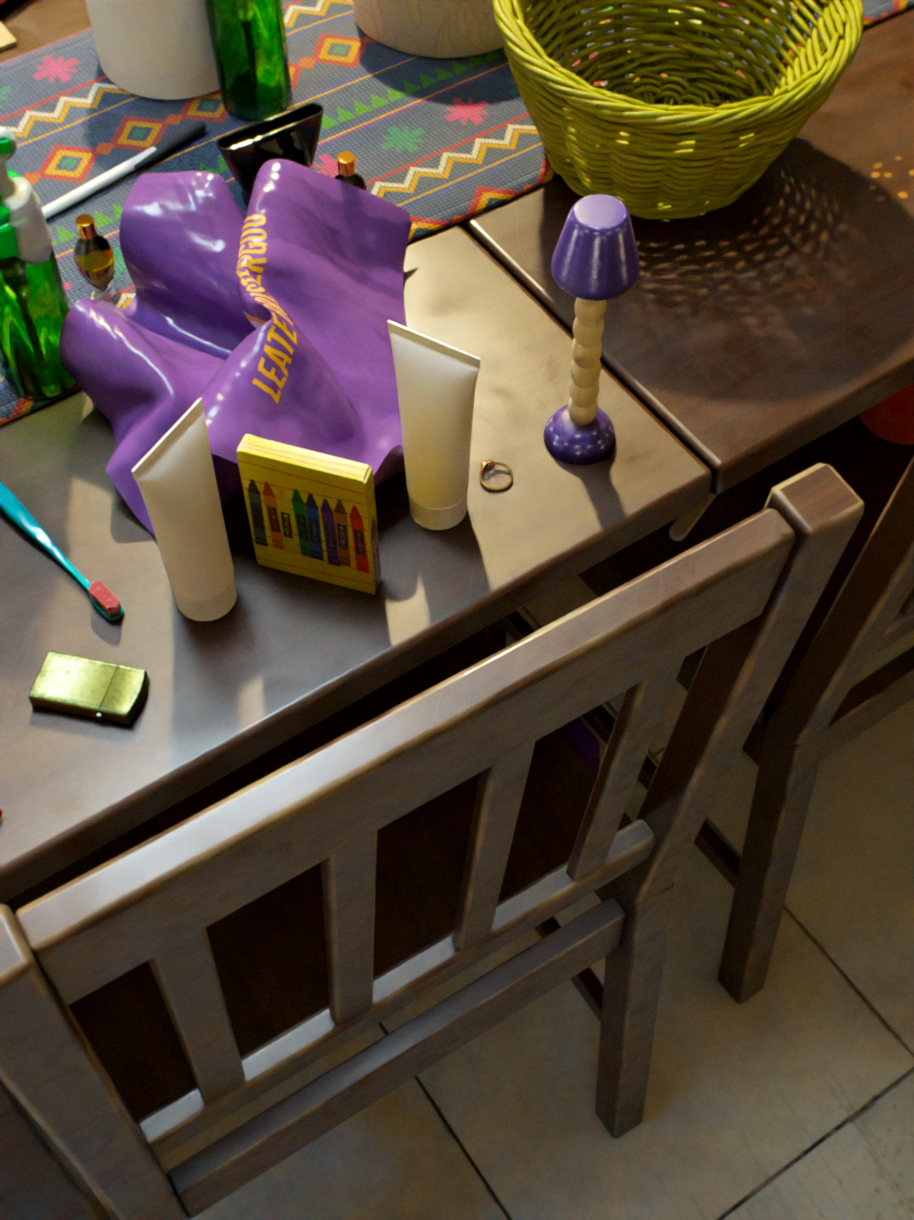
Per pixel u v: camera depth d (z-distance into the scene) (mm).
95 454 900
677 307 969
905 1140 1405
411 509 865
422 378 781
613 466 892
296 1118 999
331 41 1130
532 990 1081
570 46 1056
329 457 770
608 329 958
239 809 576
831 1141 1404
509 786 717
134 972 1029
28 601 838
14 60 1115
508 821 761
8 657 817
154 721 793
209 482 765
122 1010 1013
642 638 644
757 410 917
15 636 824
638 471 890
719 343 950
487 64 1113
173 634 825
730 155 948
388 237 974
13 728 791
